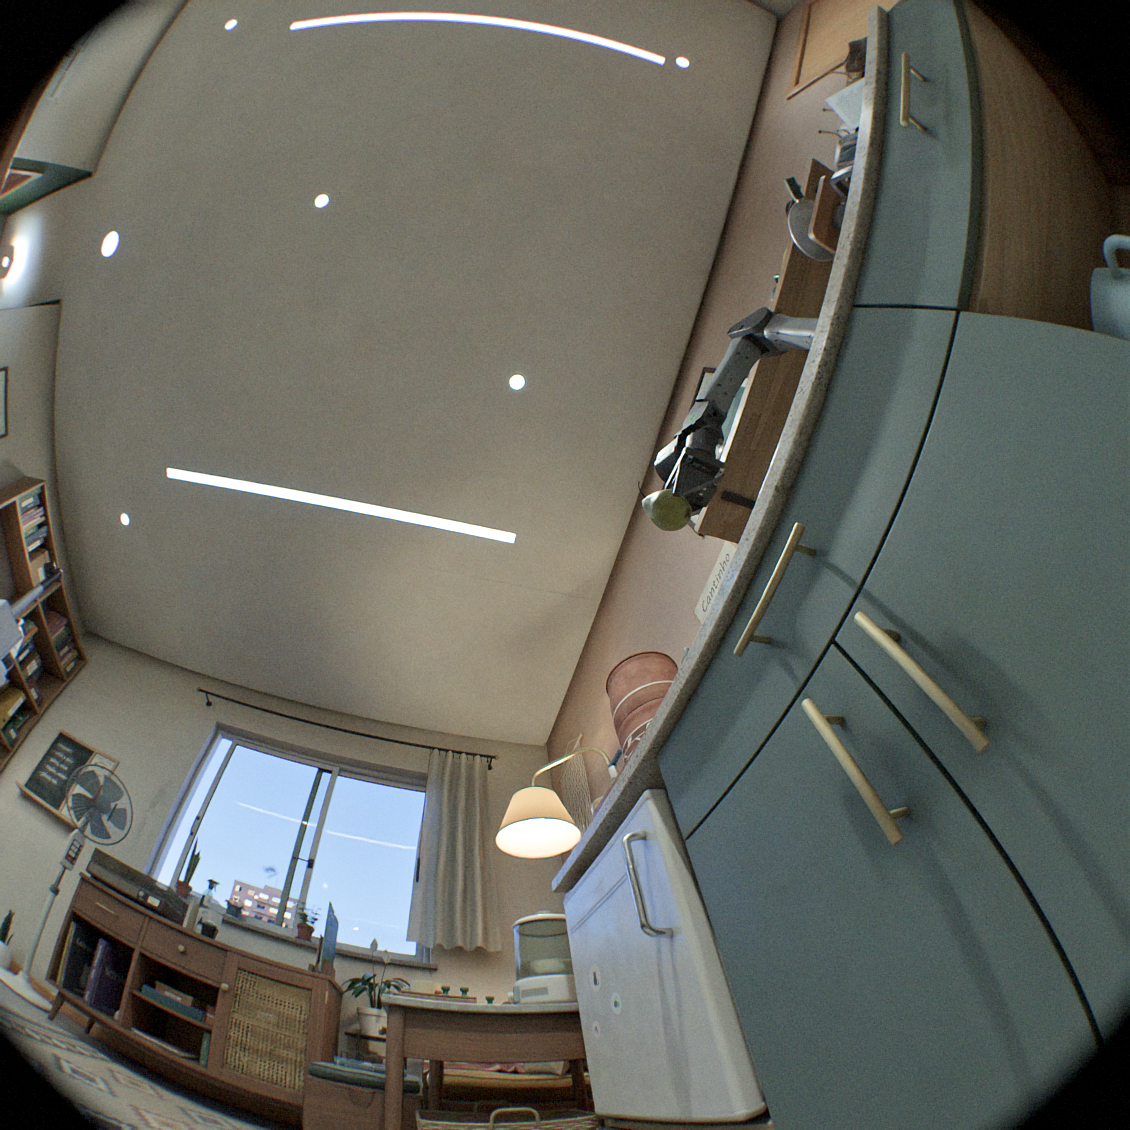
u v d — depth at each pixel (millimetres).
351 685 2506
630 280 1672
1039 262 173
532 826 1567
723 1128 182
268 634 2283
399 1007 521
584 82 1140
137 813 1368
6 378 863
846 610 338
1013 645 175
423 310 1647
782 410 940
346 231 1408
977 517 215
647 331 1790
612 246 1590
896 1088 83
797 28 707
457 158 1311
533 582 2313
